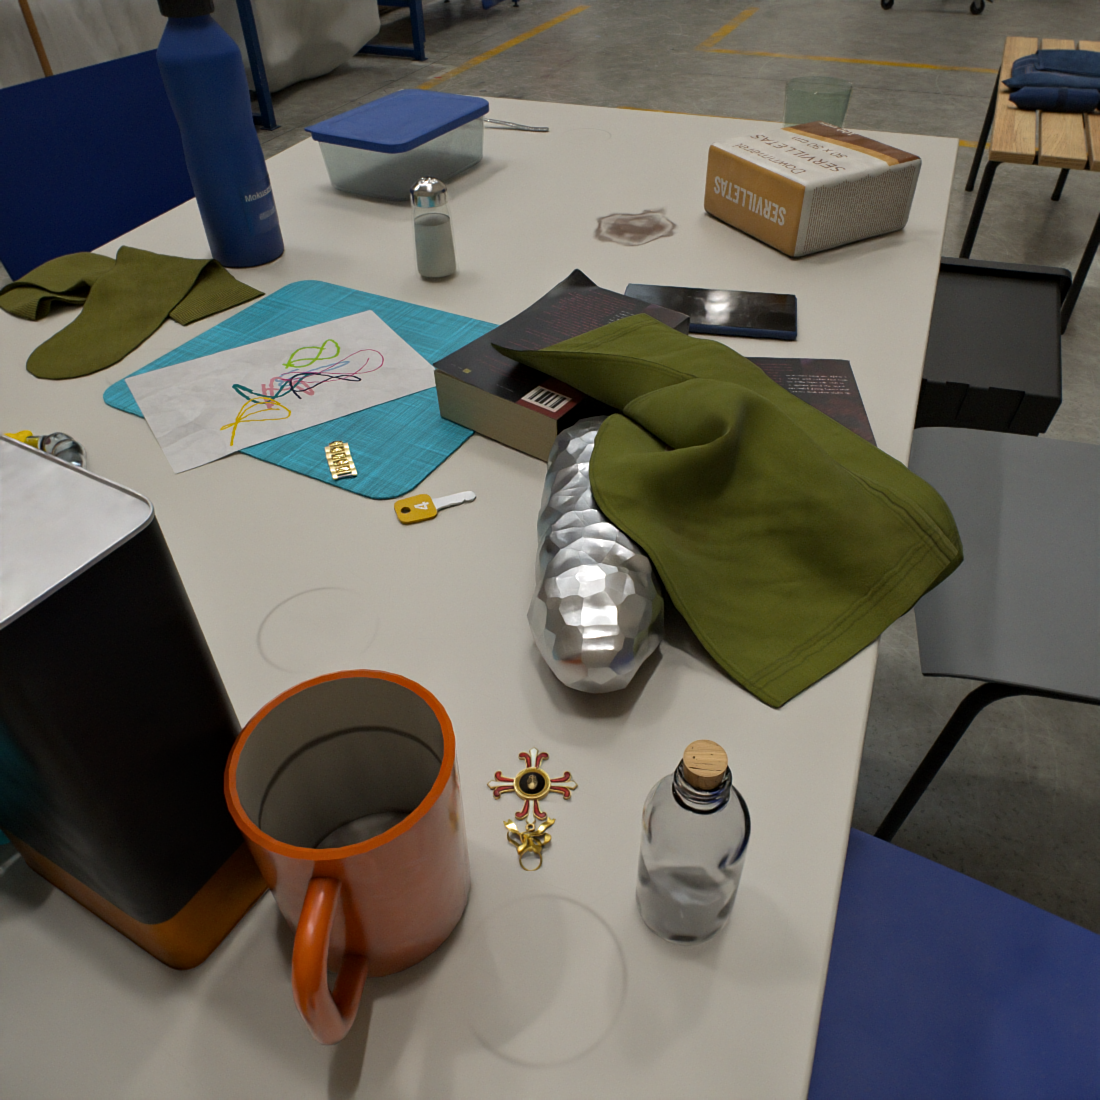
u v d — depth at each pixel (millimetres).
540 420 582
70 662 248
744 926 358
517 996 339
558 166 1059
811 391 593
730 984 341
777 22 5106
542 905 366
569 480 501
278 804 345
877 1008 614
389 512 564
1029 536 986
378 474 592
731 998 337
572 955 350
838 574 482
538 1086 315
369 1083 317
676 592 457
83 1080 320
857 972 631
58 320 778
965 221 2819
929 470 1077
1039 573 940
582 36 4929
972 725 1337
